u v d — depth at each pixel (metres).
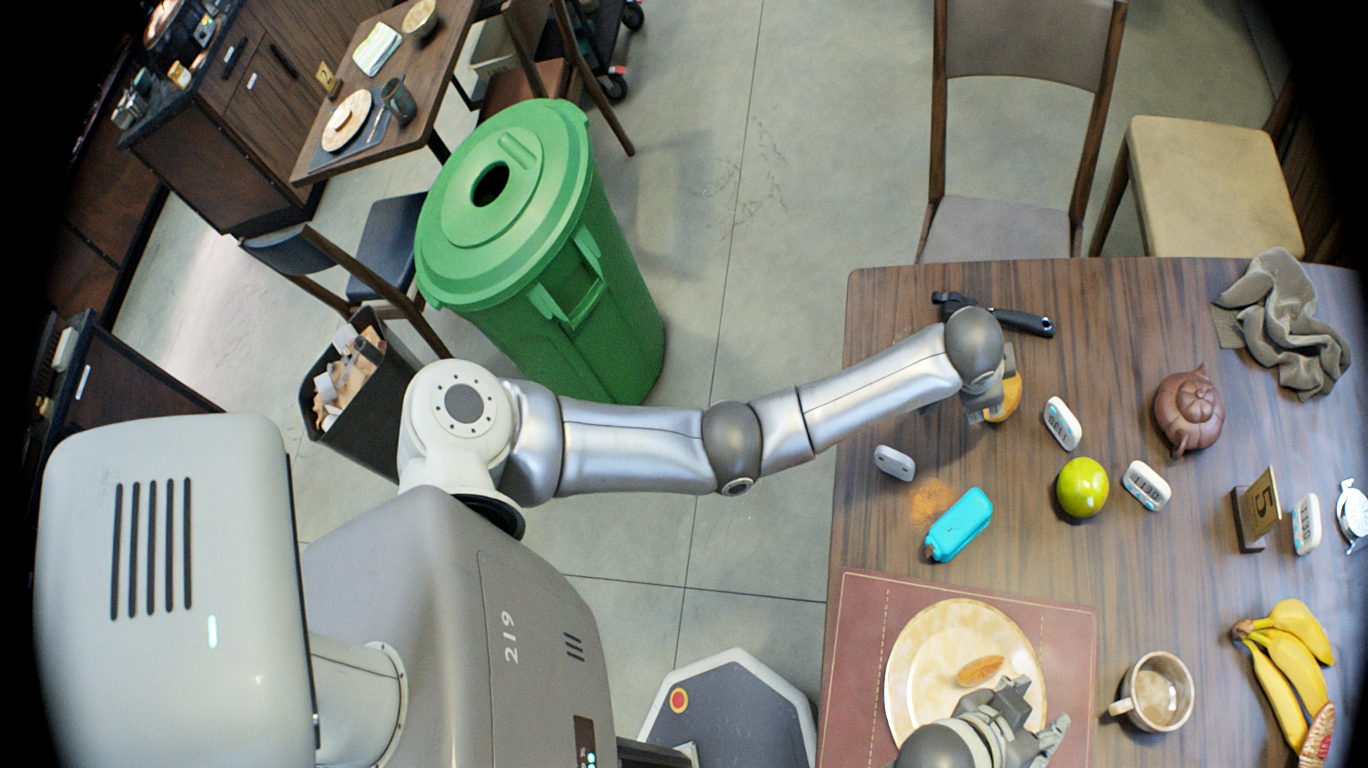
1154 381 0.906
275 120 3.006
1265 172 1.211
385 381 1.970
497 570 0.505
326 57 3.272
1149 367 0.915
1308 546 0.725
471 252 1.556
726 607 1.818
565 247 1.552
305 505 2.590
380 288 1.969
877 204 2.084
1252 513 0.777
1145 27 1.952
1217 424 0.816
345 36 3.382
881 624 0.932
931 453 0.993
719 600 1.831
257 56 2.862
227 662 0.240
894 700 0.879
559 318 1.668
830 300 2.027
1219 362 0.878
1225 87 1.781
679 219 2.362
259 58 2.874
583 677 0.591
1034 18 1.129
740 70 2.519
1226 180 1.241
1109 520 0.871
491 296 1.518
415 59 1.994
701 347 2.140
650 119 2.603
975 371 0.673
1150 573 0.829
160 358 3.581
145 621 0.228
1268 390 0.838
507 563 0.530
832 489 1.822
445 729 0.401
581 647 0.608
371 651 0.416
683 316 2.209
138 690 0.216
